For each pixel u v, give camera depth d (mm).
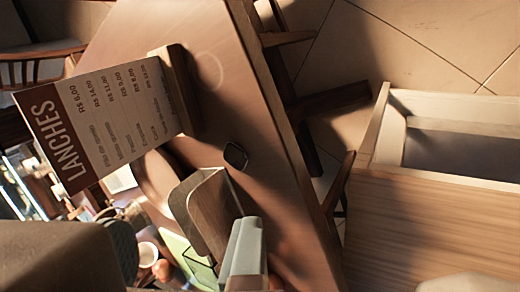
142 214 585
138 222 575
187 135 310
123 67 239
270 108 255
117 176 578
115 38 343
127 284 101
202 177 363
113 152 233
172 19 267
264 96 251
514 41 581
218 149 324
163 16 272
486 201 265
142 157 448
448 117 650
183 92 286
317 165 1118
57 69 1716
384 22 757
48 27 2174
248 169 310
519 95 626
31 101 169
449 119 646
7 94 1474
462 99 614
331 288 336
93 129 215
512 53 597
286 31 729
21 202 3814
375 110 576
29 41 2363
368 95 855
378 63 828
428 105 669
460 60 679
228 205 337
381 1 730
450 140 588
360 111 943
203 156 348
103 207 2894
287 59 1009
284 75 1004
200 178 360
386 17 745
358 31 815
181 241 525
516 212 249
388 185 333
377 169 355
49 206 1600
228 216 334
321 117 1046
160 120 283
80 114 204
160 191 470
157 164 426
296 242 327
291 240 330
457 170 608
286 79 1012
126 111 245
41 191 1571
